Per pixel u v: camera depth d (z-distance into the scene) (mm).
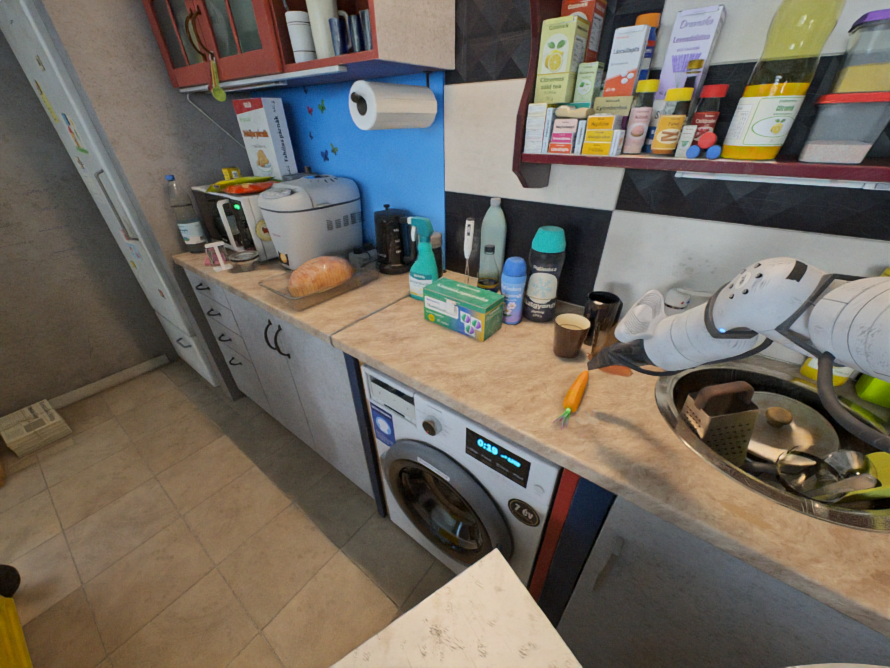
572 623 907
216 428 1922
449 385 789
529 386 782
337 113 1369
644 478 579
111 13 1240
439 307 988
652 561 635
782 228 749
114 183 1498
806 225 724
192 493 1587
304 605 1213
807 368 788
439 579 1275
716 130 742
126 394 2176
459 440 848
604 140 711
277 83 1160
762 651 574
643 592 687
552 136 767
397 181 1336
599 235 976
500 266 1175
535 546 862
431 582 1267
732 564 535
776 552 479
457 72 1018
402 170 1298
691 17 636
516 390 771
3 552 1380
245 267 1403
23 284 1809
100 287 2049
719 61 693
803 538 494
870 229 673
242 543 1395
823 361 251
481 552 972
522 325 1012
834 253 714
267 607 1210
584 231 996
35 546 1398
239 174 1533
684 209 836
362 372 1000
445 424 854
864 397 724
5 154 1633
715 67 704
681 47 661
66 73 1300
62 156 1771
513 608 584
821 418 695
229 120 1620
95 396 2165
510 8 867
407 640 550
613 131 696
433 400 863
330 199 1299
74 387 2104
